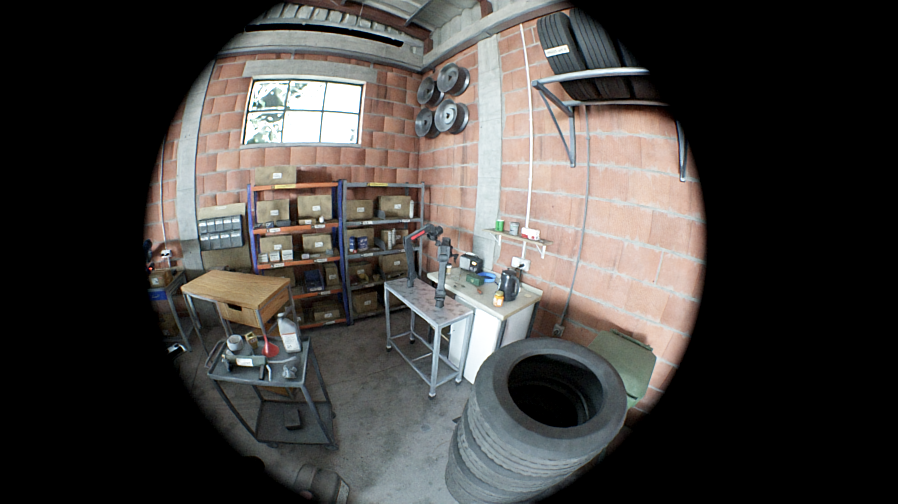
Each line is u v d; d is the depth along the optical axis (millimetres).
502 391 615
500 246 2147
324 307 2597
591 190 1313
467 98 2228
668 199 798
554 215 1617
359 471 881
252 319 1165
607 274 1256
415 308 1638
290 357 975
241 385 1310
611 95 795
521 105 1680
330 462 901
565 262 1567
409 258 1909
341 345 2264
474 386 681
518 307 1556
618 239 1171
